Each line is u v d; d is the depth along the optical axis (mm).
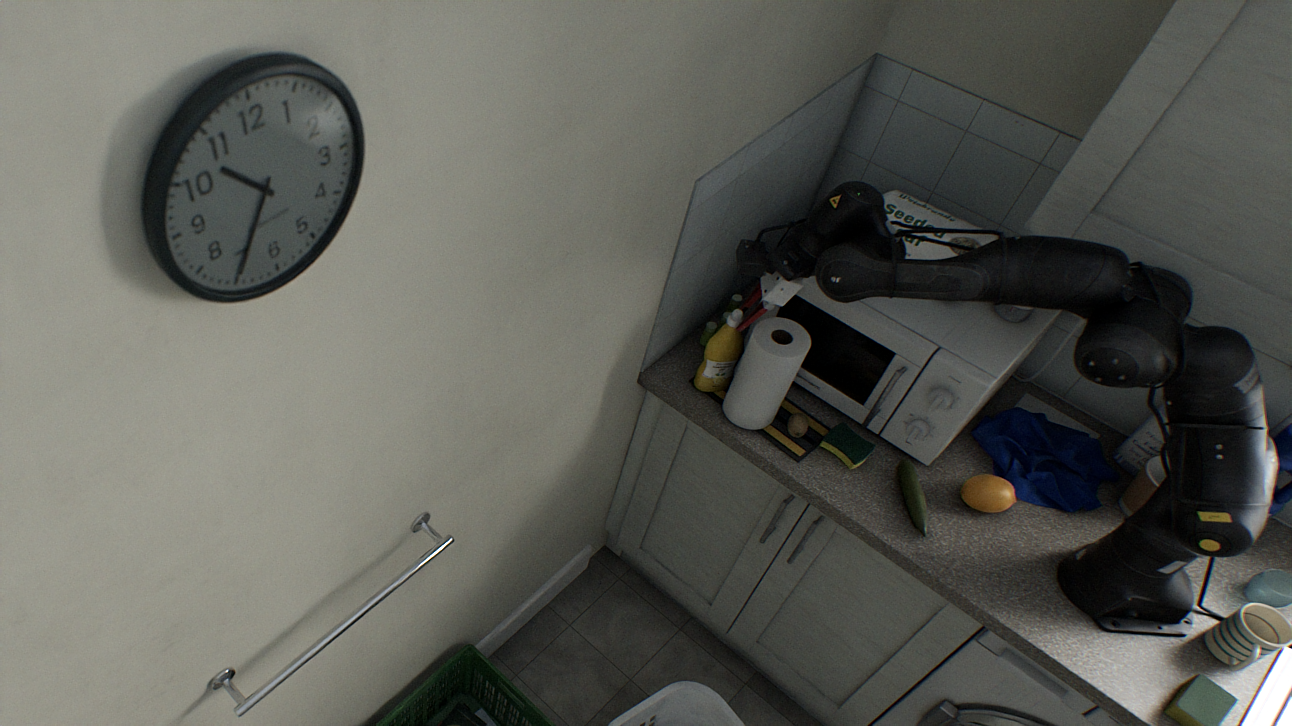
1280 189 1243
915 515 1757
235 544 1273
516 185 1218
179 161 763
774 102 1649
